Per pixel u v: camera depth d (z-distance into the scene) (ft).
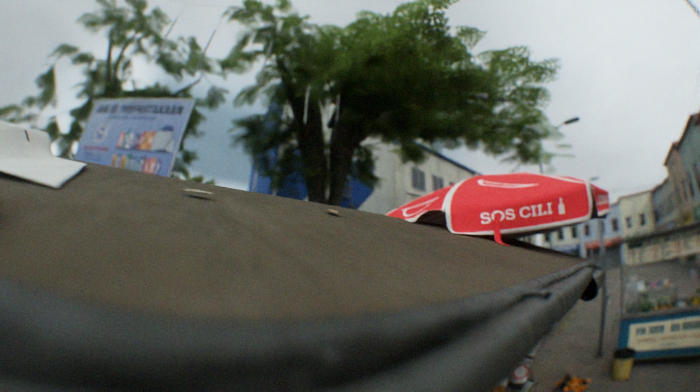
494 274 1.418
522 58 12.271
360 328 0.555
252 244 1.060
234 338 0.392
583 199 3.598
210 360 0.341
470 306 0.823
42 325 0.179
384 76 18.079
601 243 11.154
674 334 4.875
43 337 0.170
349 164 28.290
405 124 24.928
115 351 0.249
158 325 0.331
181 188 2.052
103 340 0.244
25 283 0.201
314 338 0.476
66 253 0.366
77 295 0.275
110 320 0.279
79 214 0.603
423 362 0.524
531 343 0.718
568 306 1.171
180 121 15.412
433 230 3.708
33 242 0.309
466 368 0.505
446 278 1.118
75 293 0.276
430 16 11.130
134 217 0.841
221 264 0.726
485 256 2.098
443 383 0.450
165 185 1.911
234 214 1.647
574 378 7.430
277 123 23.352
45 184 0.708
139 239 0.660
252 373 0.377
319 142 26.042
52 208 0.523
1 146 0.691
